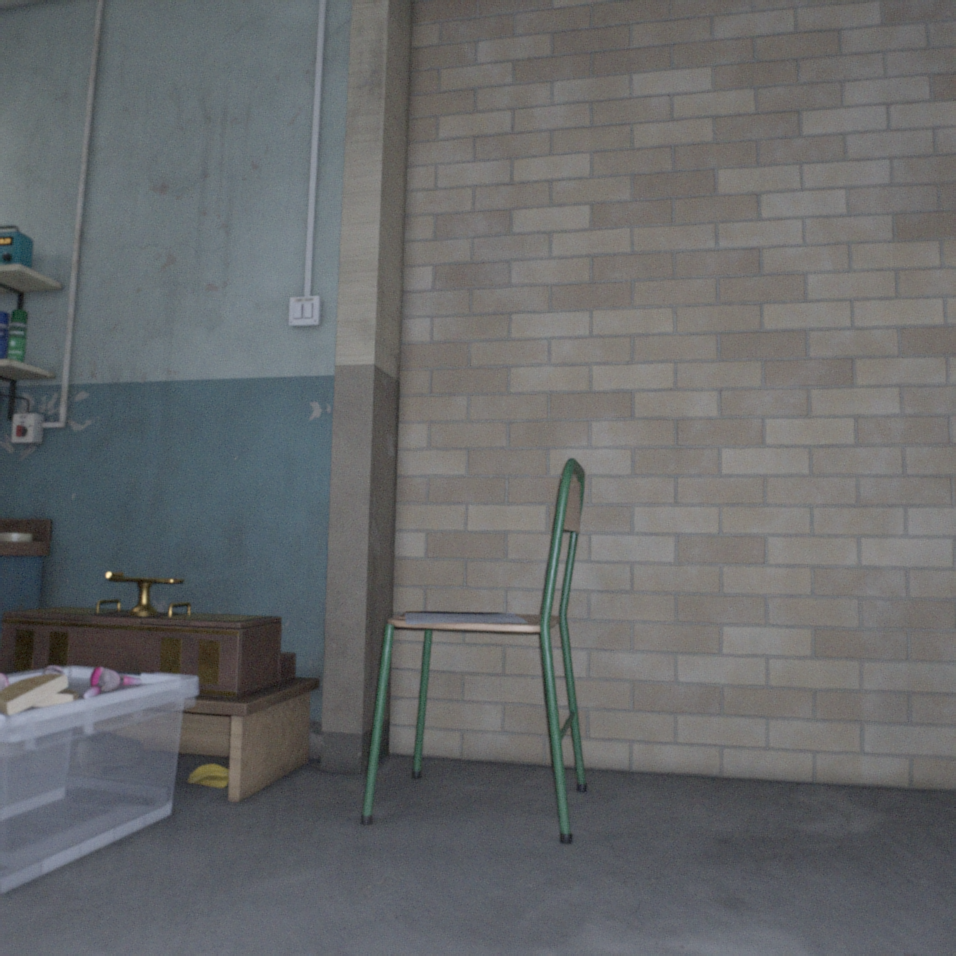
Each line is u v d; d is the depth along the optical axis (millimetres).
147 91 2690
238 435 2484
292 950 1186
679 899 1397
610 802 1964
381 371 2346
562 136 2488
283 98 2574
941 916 1324
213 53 2650
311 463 2423
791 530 2231
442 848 1630
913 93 2278
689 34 2436
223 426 2498
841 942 1235
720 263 2346
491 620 1851
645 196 2413
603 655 2304
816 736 2163
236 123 2601
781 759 2176
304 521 2409
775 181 2336
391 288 2435
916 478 2175
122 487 2552
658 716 2255
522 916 1322
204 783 2025
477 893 1412
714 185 2373
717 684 2231
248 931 1242
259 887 1412
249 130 2588
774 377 2282
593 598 2326
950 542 2141
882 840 1701
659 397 2345
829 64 2337
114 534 2541
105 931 1222
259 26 2623
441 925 1283
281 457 2446
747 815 1872
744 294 2323
